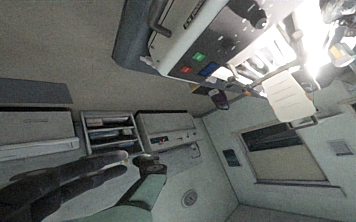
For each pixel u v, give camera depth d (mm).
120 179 1605
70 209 1243
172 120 2044
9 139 898
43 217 97
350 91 1412
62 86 923
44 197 105
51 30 572
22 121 972
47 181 100
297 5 168
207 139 3053
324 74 914
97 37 657
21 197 81
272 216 2167
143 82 1157
